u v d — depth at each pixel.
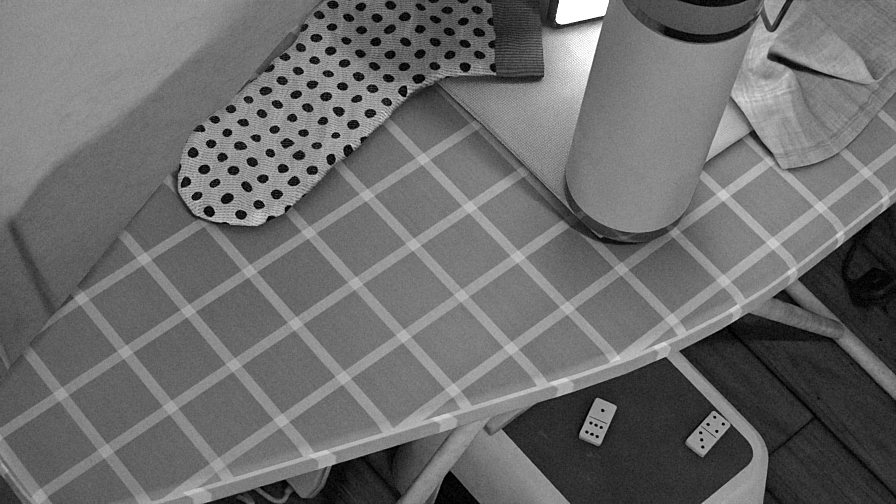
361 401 0.991
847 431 2.016
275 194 1.050
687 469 1.724
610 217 1.033
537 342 1.022
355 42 1.118
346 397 0.991
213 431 0.972
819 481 1.979
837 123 1.127
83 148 1.246
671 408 1.759
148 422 0.971
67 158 1.241
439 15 1.133
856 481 1.983
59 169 1.244
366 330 1.016
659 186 1.000
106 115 1.237
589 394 1.759
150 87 1.250
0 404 0.968
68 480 0.948
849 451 2.010
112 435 0.965
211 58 1.279
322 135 1.076
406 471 1.891
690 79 0.914
